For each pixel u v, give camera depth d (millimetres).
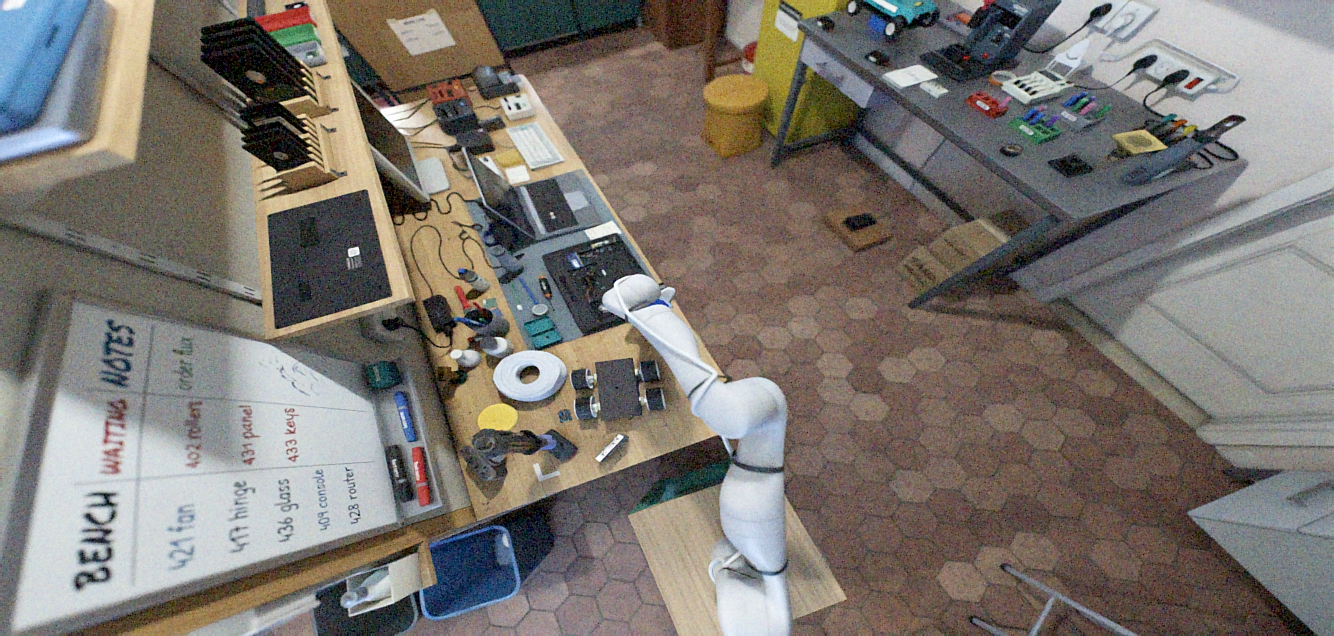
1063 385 1686
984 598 1377
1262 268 1266
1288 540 1099
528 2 2677
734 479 545
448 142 1460
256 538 464
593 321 1054
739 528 523
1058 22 1315
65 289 422
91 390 400
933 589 1397
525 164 1383
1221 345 1452
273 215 732
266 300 648
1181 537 1421
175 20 853
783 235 2128
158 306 512
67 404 379
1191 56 1108
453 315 1113
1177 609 1332
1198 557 1393
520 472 919
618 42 3047
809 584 817
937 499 1522
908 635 1338
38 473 338
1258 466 1445
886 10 1386
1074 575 1391
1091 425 1608
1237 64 1048
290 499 524
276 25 1051
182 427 455
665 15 2704
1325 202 1095
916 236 2074
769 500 517
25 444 340
